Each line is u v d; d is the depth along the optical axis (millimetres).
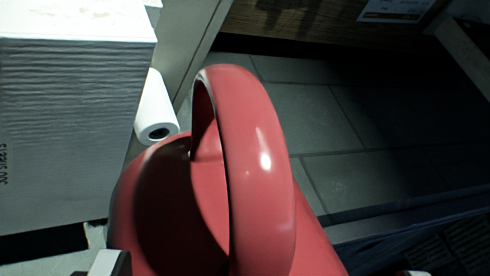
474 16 1139
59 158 367
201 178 135
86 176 406
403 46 1173
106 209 478
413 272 100
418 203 1001
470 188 1074
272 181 85
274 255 86
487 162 1174
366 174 913
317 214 781
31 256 529
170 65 467
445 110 1254
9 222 426
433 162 1056
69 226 572
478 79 933
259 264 86
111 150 385
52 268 531
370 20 1019
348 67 1160
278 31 935
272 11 877
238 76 105
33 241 541
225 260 105
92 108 328
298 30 957
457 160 1111
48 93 298
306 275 105
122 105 338
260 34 923
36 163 361
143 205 135
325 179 847
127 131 369
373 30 1060
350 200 842
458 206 1110
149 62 309
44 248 541
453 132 1194
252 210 84
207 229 115
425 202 1020
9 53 259
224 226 116
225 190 130
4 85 278
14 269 512
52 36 262
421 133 1115
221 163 143
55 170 379
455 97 1338
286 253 88
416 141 1081
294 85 998
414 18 1077
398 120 1105
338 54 1180
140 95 336
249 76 107
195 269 105
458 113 1279
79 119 333
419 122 1146
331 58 1150
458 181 1052
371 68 1214
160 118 420
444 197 1052
